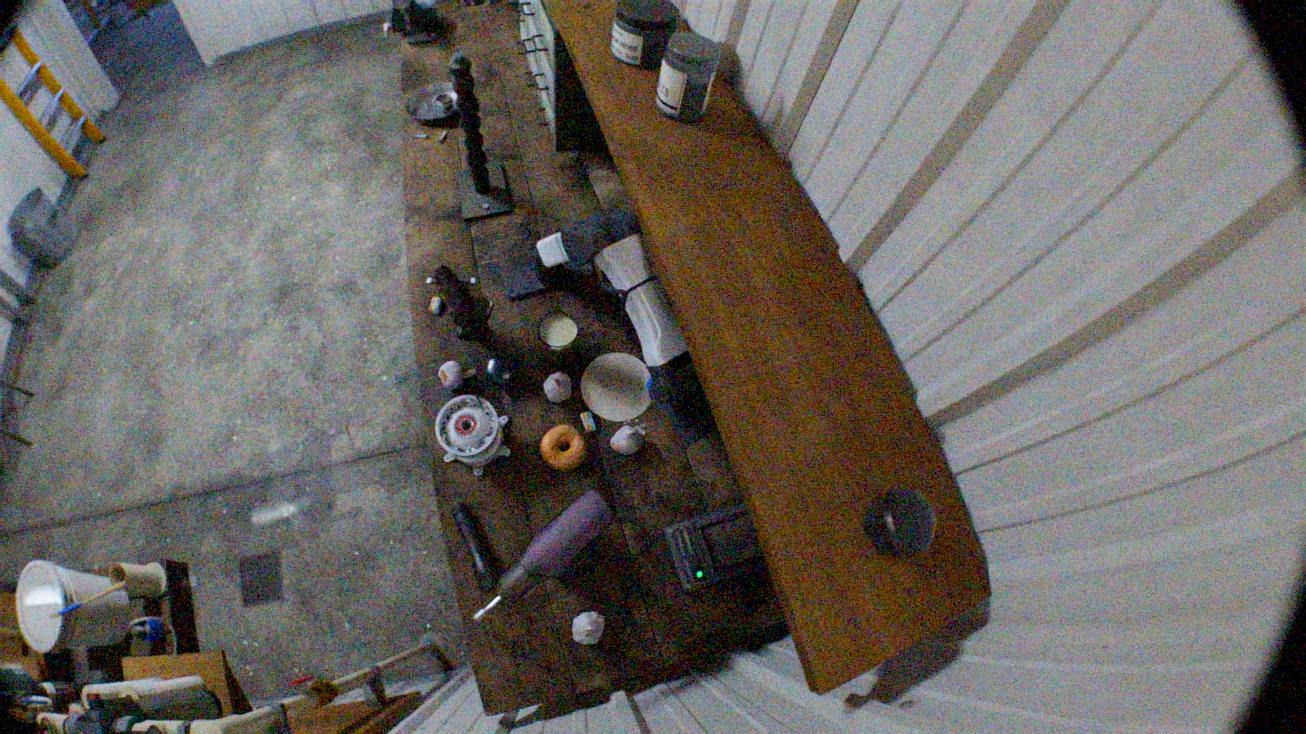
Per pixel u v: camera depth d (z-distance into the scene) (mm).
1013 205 361
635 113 680
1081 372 328
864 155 529
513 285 1033
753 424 491
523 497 867
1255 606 152
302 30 2772
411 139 1212
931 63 394
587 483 884
